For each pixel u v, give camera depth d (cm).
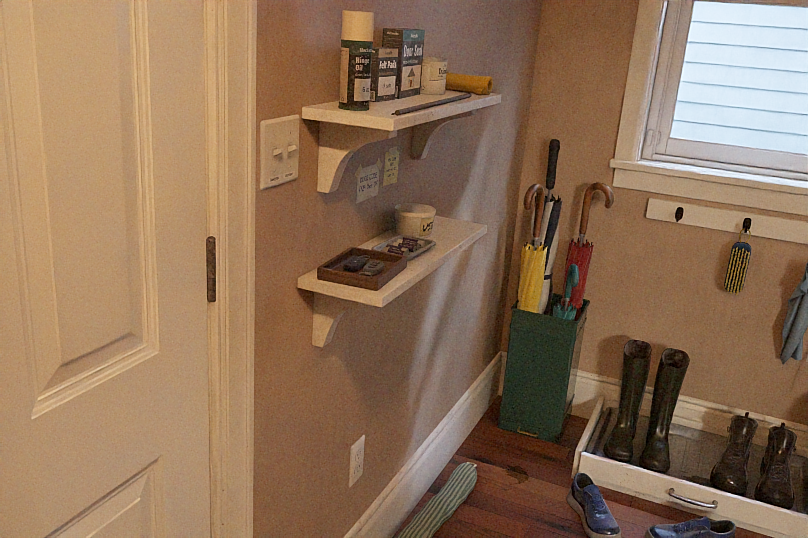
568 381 268.8
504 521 232.1
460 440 269.5
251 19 114.0
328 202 151.0
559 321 263.3
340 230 158.1
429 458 239.9
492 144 242.3
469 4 200.3
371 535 205.3
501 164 255.8
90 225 95.8
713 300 265.8
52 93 86.8
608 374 288.9
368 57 132.8
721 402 274.1
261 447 145.6
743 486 241.9
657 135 266.4
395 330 197.1
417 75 163.5
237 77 114.3
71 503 102.0
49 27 84.7
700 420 277.3
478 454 266.4
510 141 260.3
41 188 88.4
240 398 132.3
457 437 265.2
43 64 84.9
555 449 272.9
